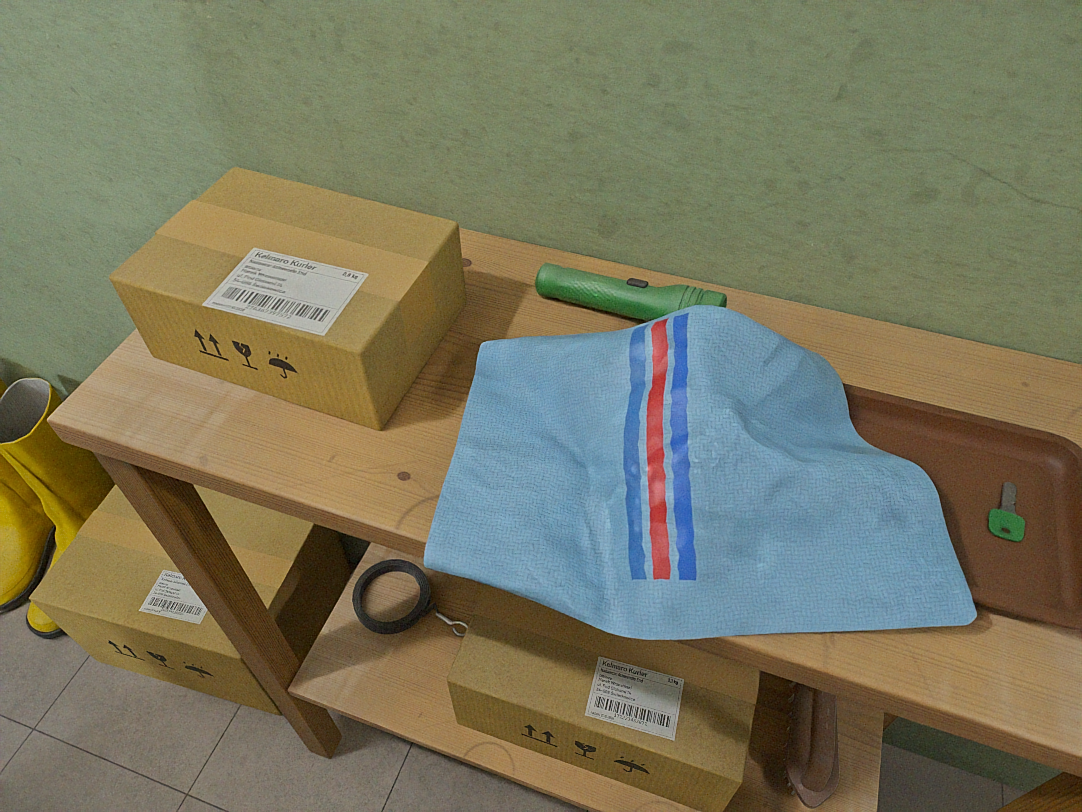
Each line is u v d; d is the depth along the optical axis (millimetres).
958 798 1234
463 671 909
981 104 540
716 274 719
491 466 565
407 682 1053
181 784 1255
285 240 624
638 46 591
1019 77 521
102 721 1319
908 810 1223
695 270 724
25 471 1301
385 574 1156
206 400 636
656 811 949
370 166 768
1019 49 509
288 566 1233
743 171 636
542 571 513
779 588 506
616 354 561
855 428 609
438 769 1265
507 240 766
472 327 688
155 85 788
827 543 516
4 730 1312
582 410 570
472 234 773
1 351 1356
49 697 1346
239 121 784
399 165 754
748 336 536
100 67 796
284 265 604
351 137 750
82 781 1259
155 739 1299
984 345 669
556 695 890
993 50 514
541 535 528
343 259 609
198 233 631
